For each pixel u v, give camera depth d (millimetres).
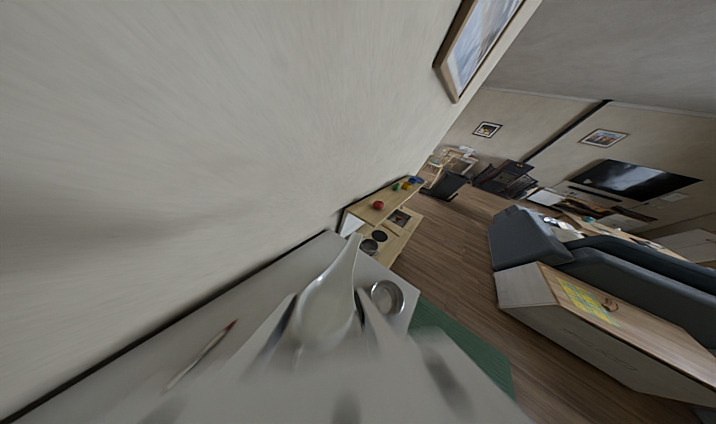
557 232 1428
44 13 64
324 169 285
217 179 159
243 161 166
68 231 109
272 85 139
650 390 750
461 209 2389
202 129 125
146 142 108
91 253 125
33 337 134
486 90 3316
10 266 101
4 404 153
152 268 171
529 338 930
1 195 83
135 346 232
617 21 1223
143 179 119
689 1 982
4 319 114
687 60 1414
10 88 69
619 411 730
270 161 190
